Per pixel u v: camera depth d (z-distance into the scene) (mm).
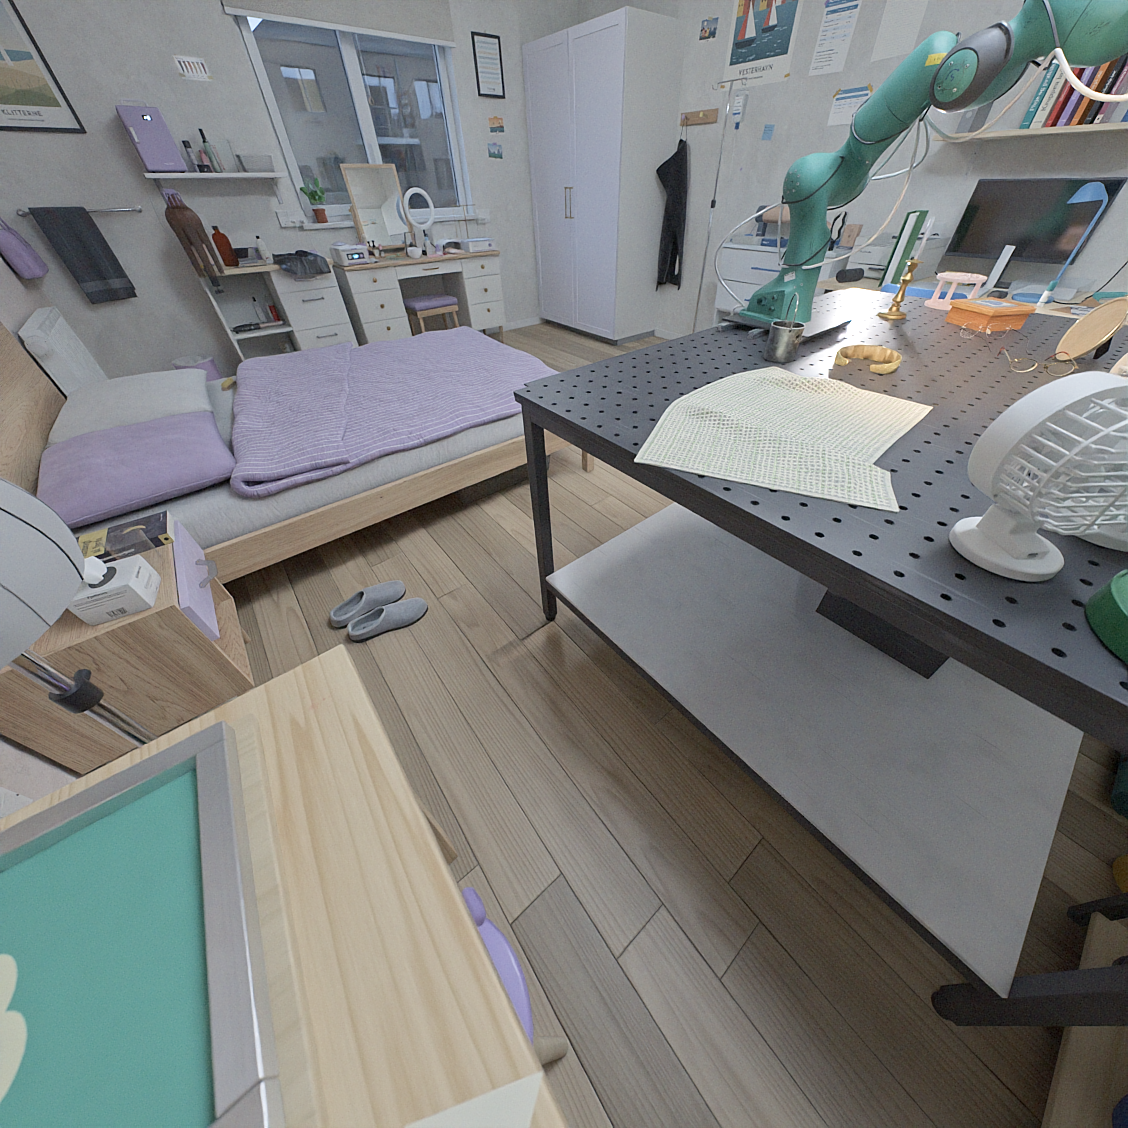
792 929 879
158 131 2335
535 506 1179
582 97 3138
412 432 1596
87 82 2272
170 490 1252
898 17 2191
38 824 358
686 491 693
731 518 657
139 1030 282
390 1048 289
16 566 466
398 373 2075
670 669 1088
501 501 2075
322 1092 272
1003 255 2078
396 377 2032
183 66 2434
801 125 2679
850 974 828
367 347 2397
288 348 3252
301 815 397
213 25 2430
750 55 2729
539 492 1138
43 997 294
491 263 3618
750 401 909
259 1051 262
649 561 1397
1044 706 442
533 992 816
